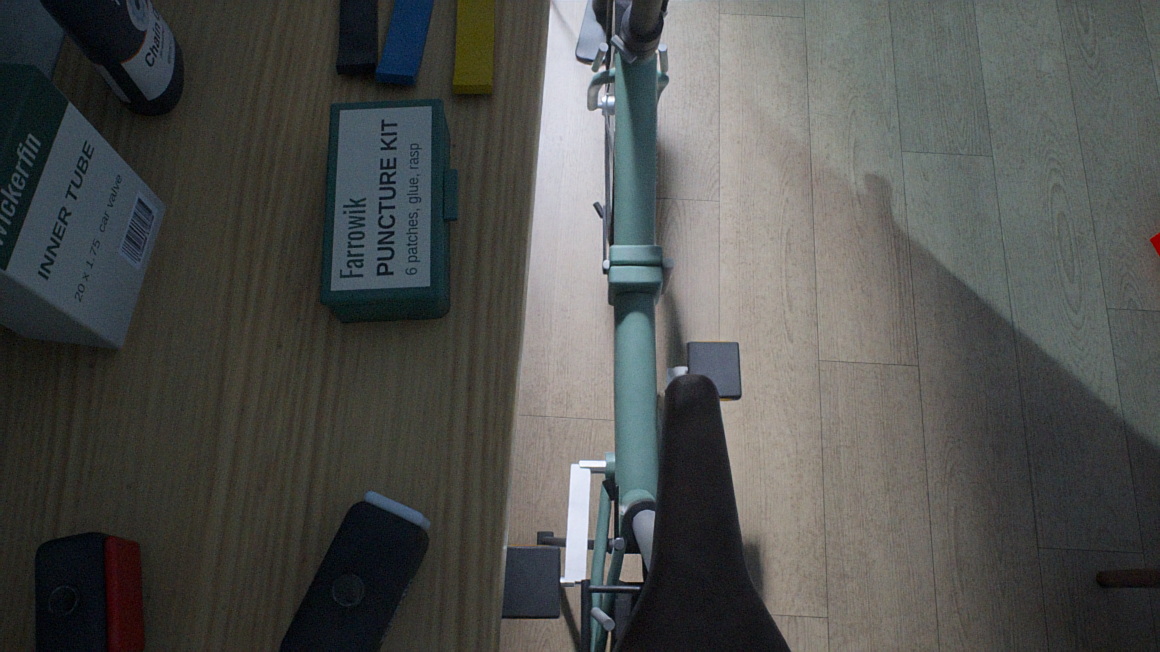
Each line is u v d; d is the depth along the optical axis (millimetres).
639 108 1109
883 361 1585
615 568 1008
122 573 318
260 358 374
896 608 1442
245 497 354
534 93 417
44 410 366
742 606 525
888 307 1620
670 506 547
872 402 1560
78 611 306
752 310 1620
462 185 401
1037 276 1640
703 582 530
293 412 366
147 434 363
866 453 1529
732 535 541
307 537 348
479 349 374
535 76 421
